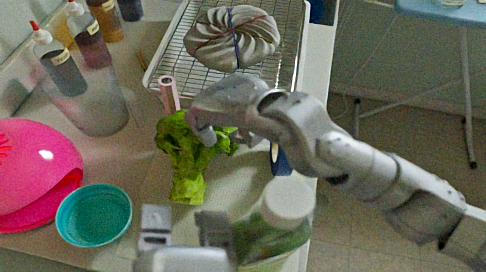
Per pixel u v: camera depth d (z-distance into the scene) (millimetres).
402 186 305
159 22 800
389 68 1639
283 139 301
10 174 407
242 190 549
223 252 272
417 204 320
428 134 1726
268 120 302
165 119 470
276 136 303
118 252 483
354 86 1800
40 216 486
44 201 500
